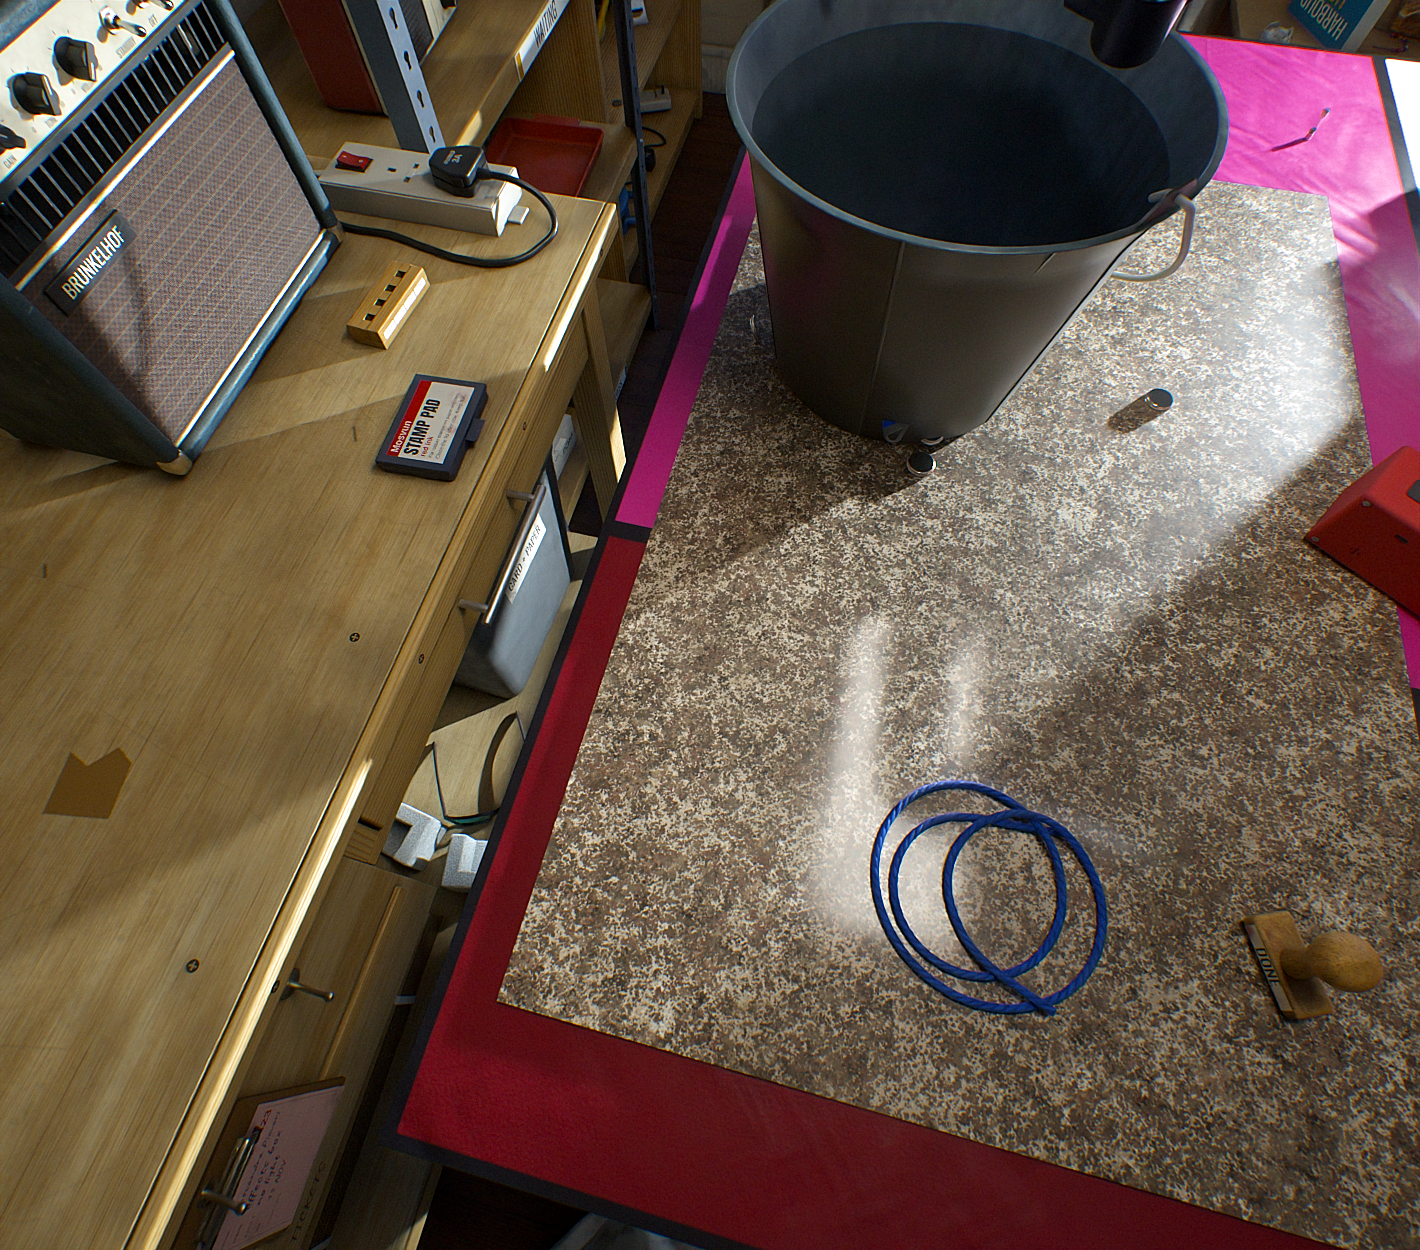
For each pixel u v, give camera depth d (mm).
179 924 504
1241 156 844
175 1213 448
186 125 593
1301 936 491
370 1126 1036
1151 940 490
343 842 546
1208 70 512
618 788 537
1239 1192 432
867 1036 468
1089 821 524
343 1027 673
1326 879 506
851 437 673
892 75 632
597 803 533
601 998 479
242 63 627
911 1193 435
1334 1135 443
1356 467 653
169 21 560
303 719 566
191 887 514
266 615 604
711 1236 428
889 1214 431
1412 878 506
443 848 1198
